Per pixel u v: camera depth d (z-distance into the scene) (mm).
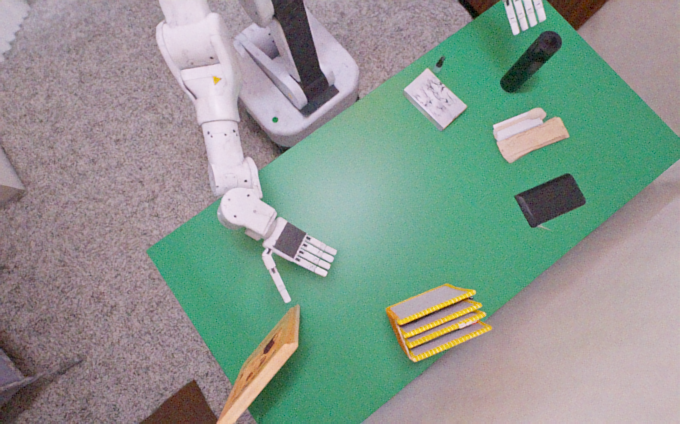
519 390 700
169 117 1736
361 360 861
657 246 821
